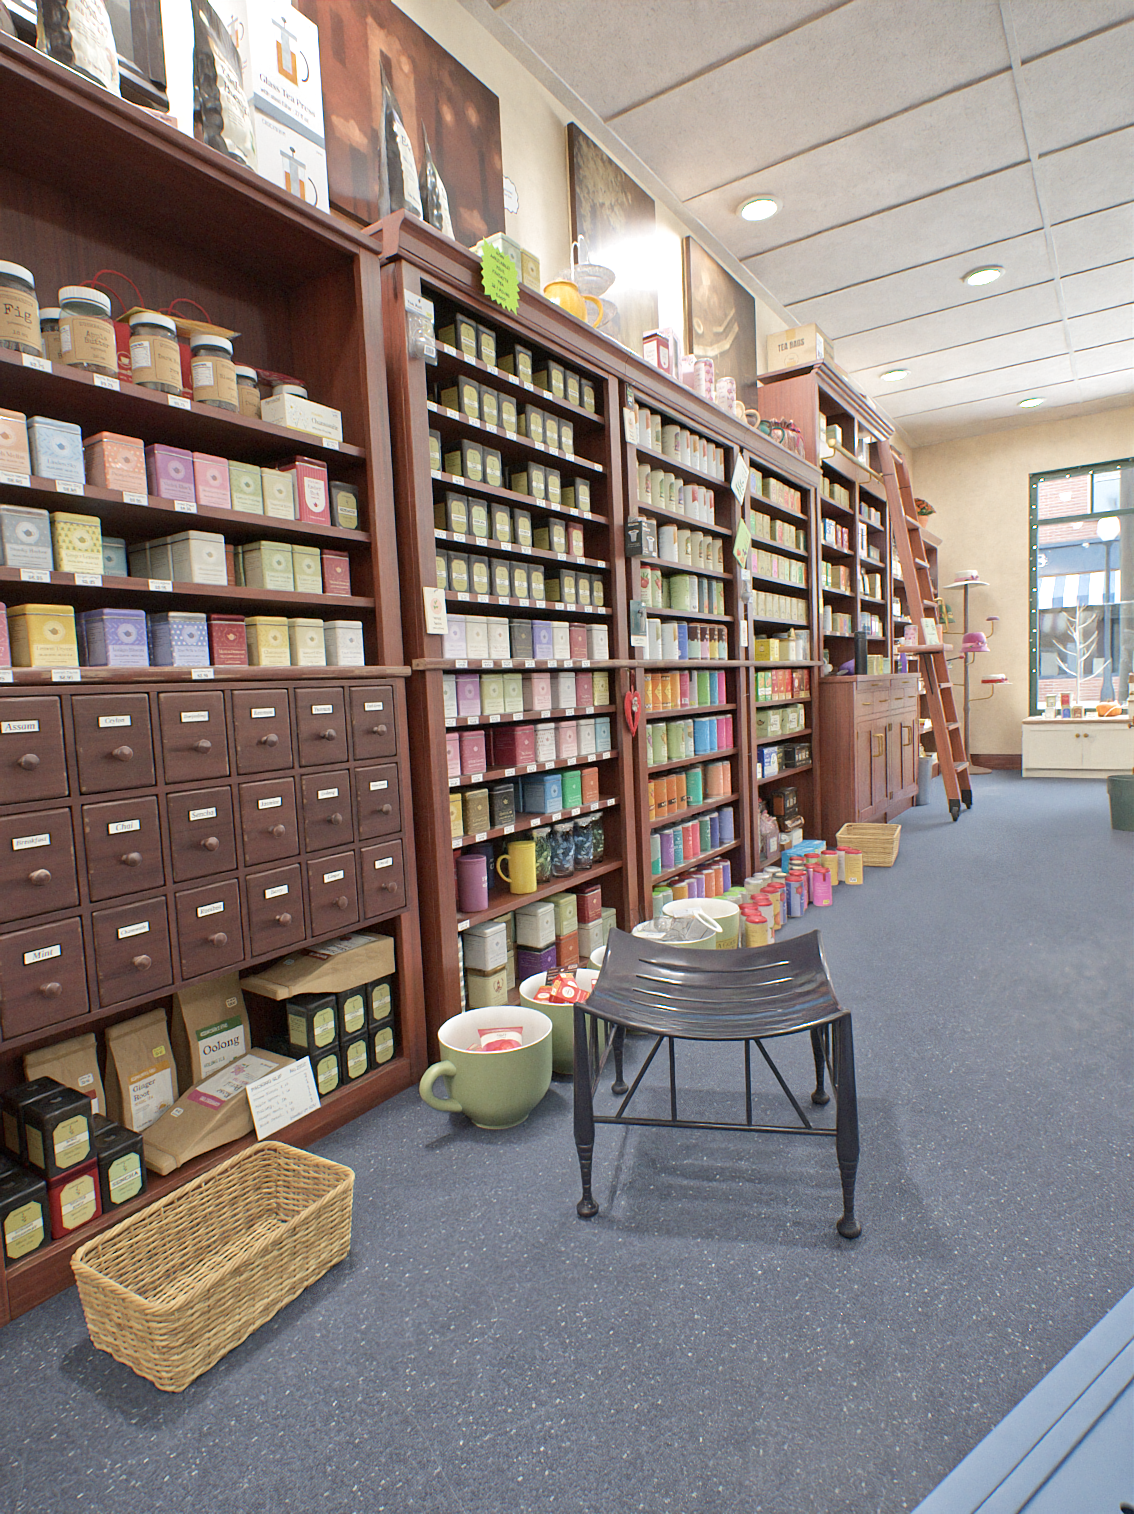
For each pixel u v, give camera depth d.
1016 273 4.163
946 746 4.769
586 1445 0.945
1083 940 2.603
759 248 3.813
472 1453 0.942
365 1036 1.756
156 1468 0.941
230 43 1.569
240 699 1.432
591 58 2.613
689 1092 1.750
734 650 3.347
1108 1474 0.701
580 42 2.546
